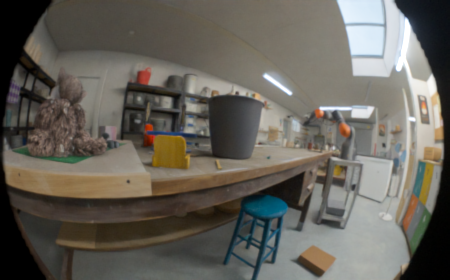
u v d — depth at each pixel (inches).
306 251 32.73
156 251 34.36
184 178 11.78
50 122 6.40
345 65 64.76
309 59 76.70
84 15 20.96
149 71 85.97
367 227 34.11
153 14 44.87
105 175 6.90
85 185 5.80
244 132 23.58
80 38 36.54
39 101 24.43
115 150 17.25
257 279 26.60
